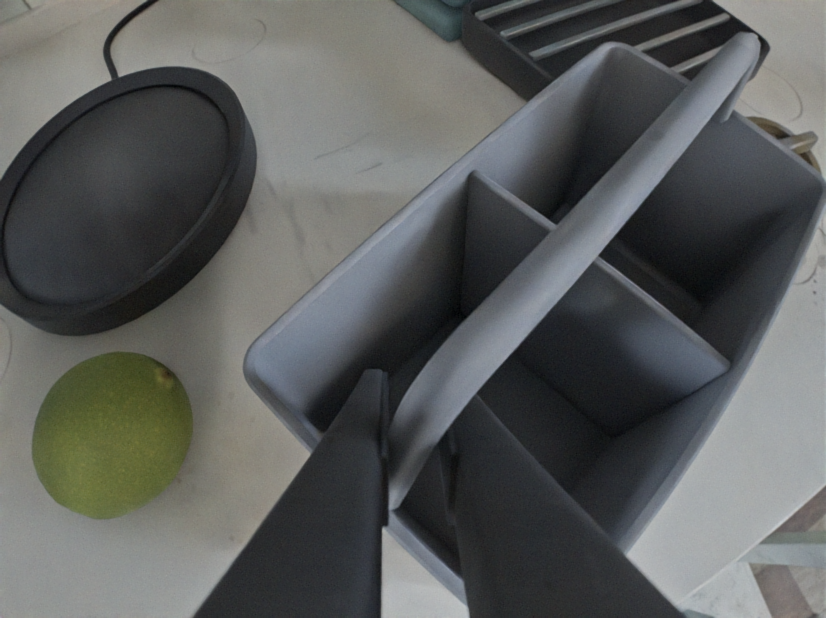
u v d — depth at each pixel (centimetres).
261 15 32.6
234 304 22.8
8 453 20.2
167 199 23.7
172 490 19.4
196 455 20.0
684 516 17.7
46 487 14.7
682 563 16.9
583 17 29.0
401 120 26.8
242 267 23.6
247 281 23.2
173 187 24.0
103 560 18.1
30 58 34.5
